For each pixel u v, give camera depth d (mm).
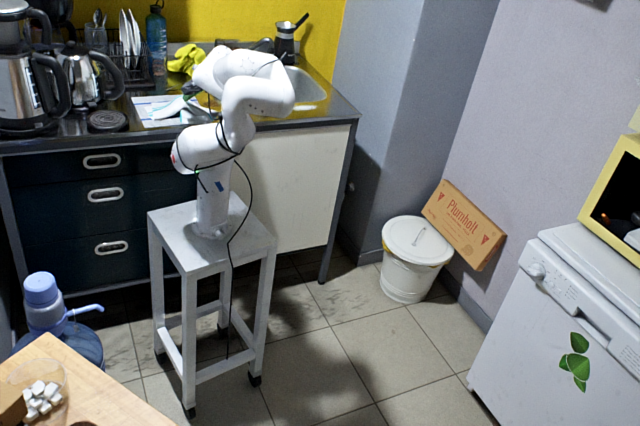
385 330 2368
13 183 1622
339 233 2805
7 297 2019
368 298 2515
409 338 2352
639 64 1641
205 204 1534
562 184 1959
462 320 2493
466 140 2390
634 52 1649
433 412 2063
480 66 2246
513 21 2055
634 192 1720
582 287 1520
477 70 2265
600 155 1804
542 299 1677
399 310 2482
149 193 1855
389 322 2411
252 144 1898
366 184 2505
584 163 1864
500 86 2162
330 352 2222
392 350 2281
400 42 2107
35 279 1430
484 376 1981
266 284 1713
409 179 2488
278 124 1894
